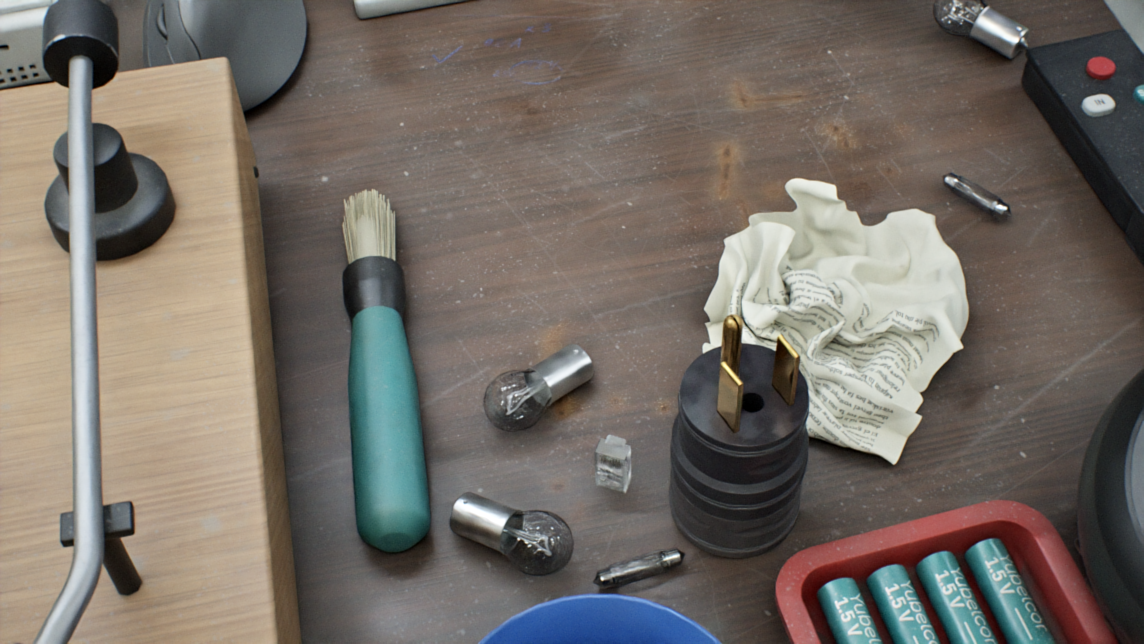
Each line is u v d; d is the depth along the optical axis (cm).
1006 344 59.2
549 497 55.2
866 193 64.6
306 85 69.7
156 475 47.6
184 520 46.5
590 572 53.2
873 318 59.9
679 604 52.3
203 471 47.6
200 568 45.4
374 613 52.4
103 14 53.9
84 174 49.5
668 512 54.7
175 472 47.6
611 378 58.6
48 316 51.8
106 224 52.7
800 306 56.8
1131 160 62.5
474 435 57.0
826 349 59.1
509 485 55.6
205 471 47.6
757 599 52.4
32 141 57.4
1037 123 67.0
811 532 54.0
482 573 53.3
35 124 57.9
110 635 44.1
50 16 53.6
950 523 51.8
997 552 51.3
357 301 58.7
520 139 67.1
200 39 64.4
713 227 63.5
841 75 69.3
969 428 56.7
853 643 49.4
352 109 68.6
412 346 59.8
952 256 59.4
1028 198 64.2
